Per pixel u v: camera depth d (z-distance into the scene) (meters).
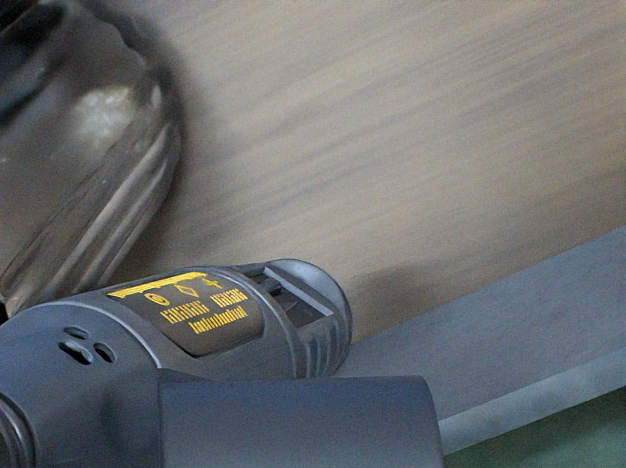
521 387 0.240
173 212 0.331
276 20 0.299
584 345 0.249
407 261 0.319
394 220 0.315
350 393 0.105
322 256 0.325
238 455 0.101
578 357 0.236
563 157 0.294
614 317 0.252
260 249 0.329
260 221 0.326
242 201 0.324
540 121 0.292
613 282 0.267
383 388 0.105
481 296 0.305
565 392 0.237
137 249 0.340
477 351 0.278
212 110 0.315
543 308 0.277
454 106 0.296
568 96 0.287
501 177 0.301
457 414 0.246
